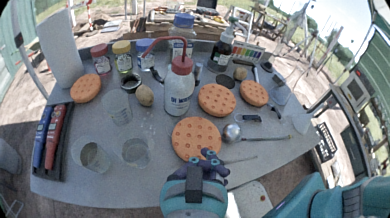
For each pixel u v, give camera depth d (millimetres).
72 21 2052
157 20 1296
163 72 391
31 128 683
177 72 222
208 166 167
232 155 280
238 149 291
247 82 404
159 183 218
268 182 1002
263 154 294
